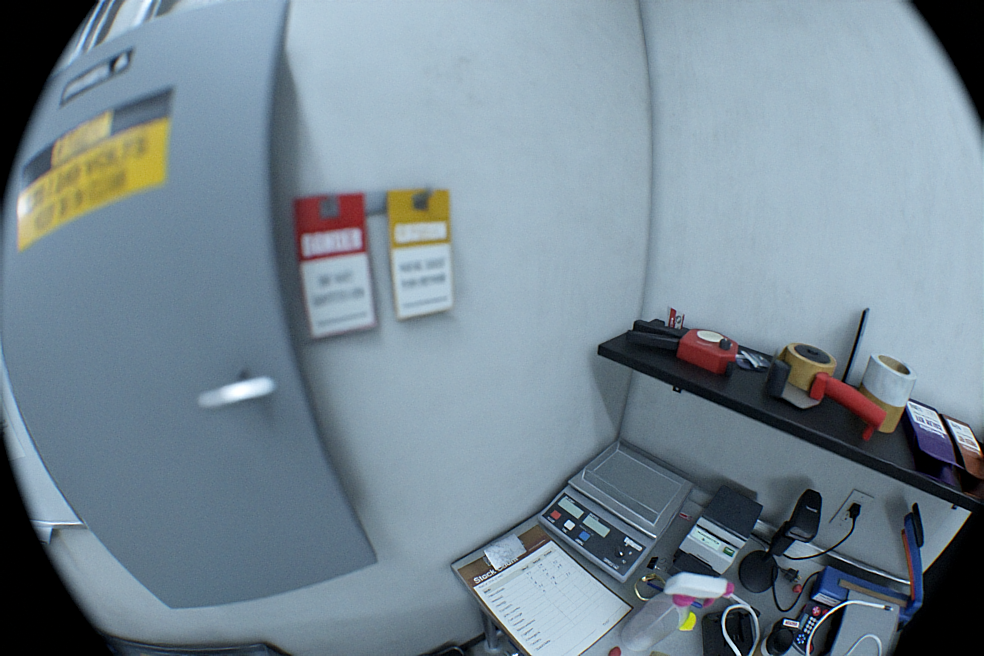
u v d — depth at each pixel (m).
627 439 0.866
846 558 0.265
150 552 0.108
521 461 0.608
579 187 0.506
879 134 0.197
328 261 0.283
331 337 0.325
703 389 0.424
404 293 0.343
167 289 0.134
